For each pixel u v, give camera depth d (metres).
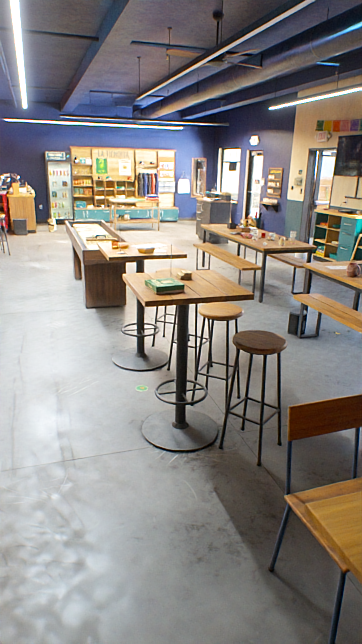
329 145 8.901
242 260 6.585
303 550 2.188
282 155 10.587
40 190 13.318
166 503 2.469
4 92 11.039
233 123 12.971
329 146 8.904
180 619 1.841
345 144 8.291
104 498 2.494
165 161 14.087
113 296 5.751
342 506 1.413
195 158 14.345
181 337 2.892
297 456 2.898
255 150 11.959
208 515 2.391
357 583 2.021
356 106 8.089
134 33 4.935
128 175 13.910
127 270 7.808
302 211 9.965
